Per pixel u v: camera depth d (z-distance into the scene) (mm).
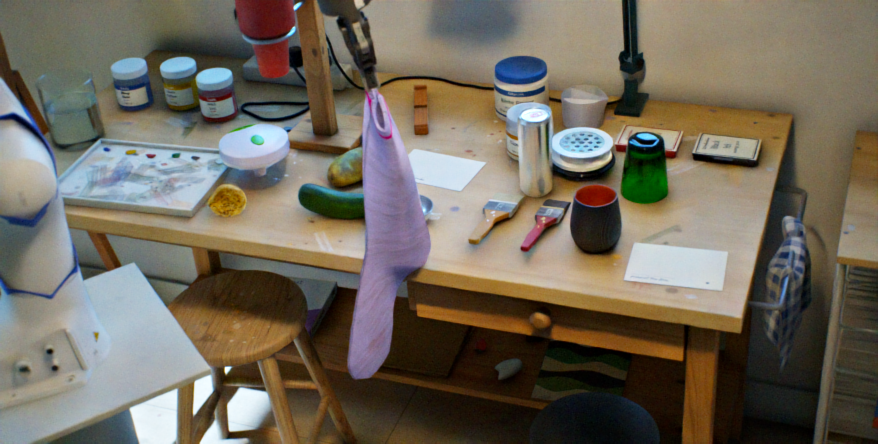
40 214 1536
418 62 2483
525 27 2355
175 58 2418
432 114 2331
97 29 2732
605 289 1812
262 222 2036
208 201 2039
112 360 1762
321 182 2137
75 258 1707
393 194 1739
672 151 2121
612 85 2356
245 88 2483
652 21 2257
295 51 2451
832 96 2212
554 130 2245
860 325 2449
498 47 2399
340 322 2705
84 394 1700
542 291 1832
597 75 2356
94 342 1748
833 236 2363
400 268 1866
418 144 2233
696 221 1953
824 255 2393
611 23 2288
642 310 1785
